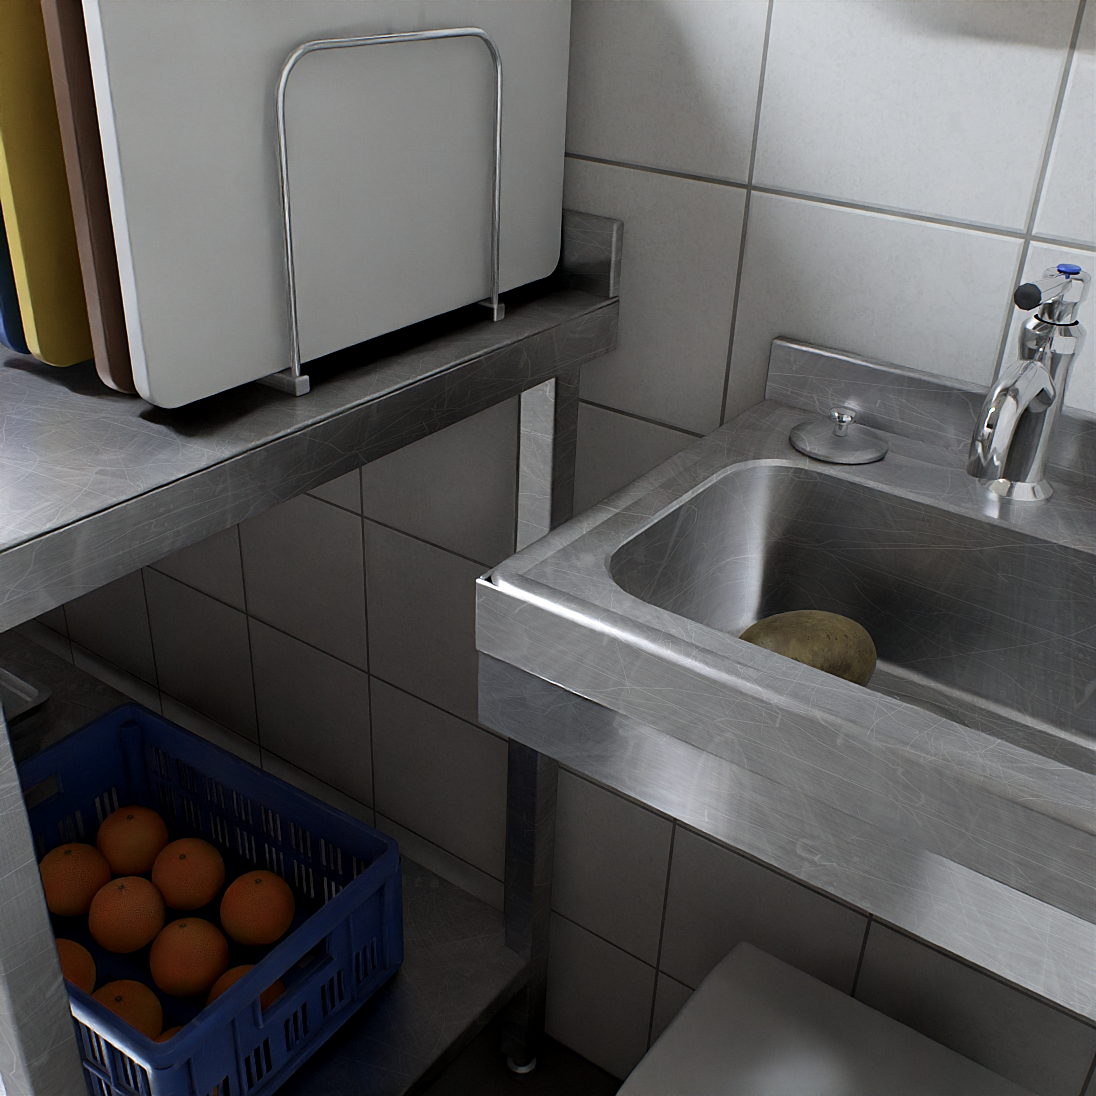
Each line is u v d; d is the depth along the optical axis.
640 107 0.894
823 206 0.840
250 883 1.225
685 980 1.235
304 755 1.496
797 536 0.824
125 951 1.208
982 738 0.546
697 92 0.863
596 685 0.632
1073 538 0.725
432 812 1.383
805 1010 0.972
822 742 0.559
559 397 0.957
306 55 0.688
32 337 0.721
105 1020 0.968
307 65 0.691
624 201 0.932
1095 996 0.527
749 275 0.893
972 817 0.527
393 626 1.296
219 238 0.678
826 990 1.001
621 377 0.996
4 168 0.672
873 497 0.786
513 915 1.245
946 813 0.534
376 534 1.255
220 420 0.709
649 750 0.630
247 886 1.222
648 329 0.963
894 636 0.806
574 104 0.925
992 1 0.730
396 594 1.273
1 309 0.731
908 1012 1.074
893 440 0.846
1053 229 0.758
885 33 0.773
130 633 1.636
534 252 0.930
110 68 0.591
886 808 0.552
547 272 0.953
